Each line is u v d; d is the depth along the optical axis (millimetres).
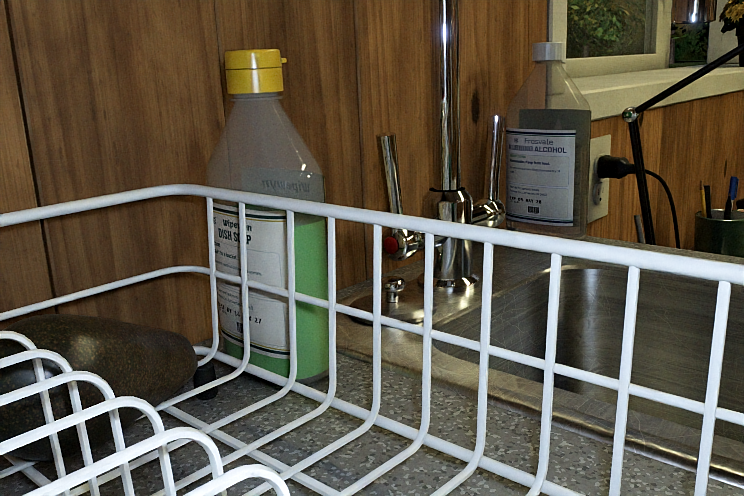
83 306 447
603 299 648
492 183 636
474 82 726
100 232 449
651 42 1623
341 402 362
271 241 410
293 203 358
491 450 357
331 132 588
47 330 300
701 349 597
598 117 940
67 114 422
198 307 513
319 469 347
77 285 442
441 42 550
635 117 840
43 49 406
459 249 586
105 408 208
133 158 458
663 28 1632
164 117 470
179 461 359
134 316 475
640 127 1061
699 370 601
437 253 588
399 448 363
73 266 439
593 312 654
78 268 441
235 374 403
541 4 803
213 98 496
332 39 573
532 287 622
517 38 774
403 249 543
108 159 445
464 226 291
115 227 456
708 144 1308
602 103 943
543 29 814
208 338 524
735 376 582
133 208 463
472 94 727
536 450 355
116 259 460
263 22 520
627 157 1041
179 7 466
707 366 596
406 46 641
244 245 394
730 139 1405
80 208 384
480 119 744
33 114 407
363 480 296
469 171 743
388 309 534
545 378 277
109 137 444
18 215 360
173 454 366
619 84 1032
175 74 472
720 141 1359
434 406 405
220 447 371
